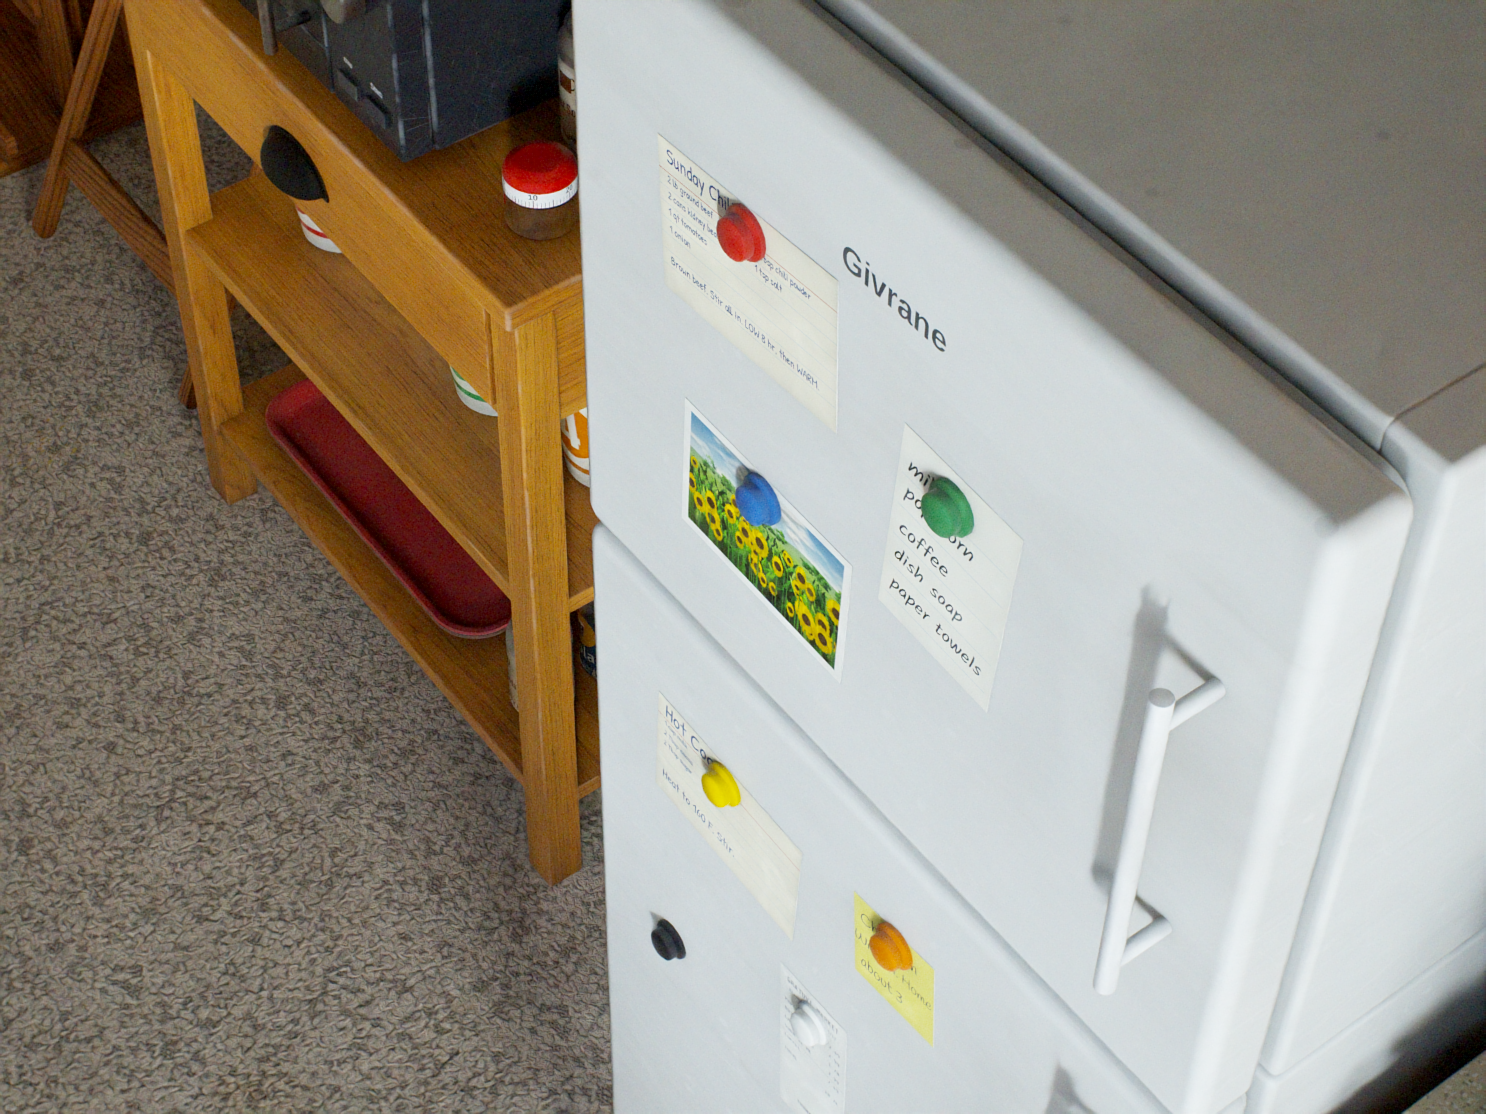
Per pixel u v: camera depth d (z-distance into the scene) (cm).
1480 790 139.2
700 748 176.0
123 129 356.9
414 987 268.6
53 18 343.3
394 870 278.0
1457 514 115.7
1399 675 122.9
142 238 325.2
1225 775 125.4
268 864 278.4
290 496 295.2
